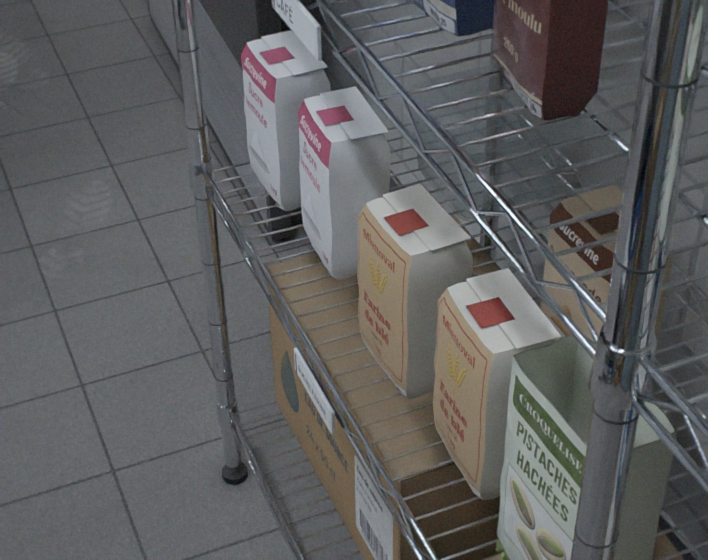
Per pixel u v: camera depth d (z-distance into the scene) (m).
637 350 0.620
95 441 1.892
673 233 1.383
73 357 2.040
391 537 1.387
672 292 1.288
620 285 0.600
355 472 1.453
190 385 1.984
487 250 1.756
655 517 0.883
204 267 1.581
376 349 1.176
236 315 2.117
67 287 2.183
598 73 0.775
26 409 1.947
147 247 2.270
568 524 0.880
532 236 0.699
